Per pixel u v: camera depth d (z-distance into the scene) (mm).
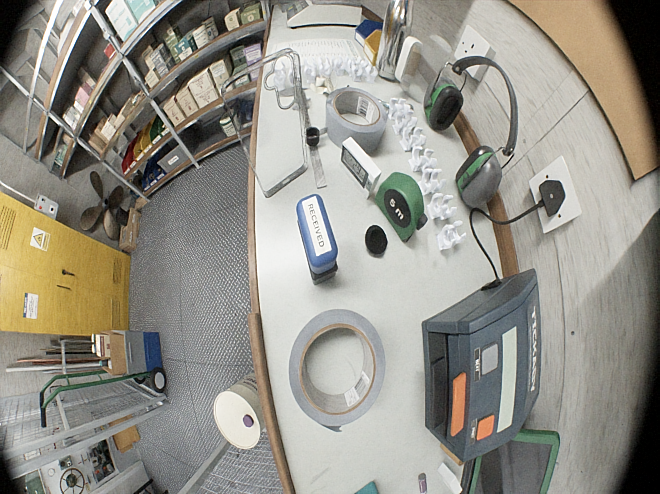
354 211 244
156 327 1027
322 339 212
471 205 224
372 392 156
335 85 309
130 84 451
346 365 205
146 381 901
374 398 155
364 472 167
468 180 202
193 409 903
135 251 1182
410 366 201
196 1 344
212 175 1298
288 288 225
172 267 1138
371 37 313
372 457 173
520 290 82
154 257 1160
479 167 169
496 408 72
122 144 796
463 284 220
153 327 1025
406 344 207
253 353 192
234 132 1224
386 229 239
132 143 797
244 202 1228
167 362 970
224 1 432
